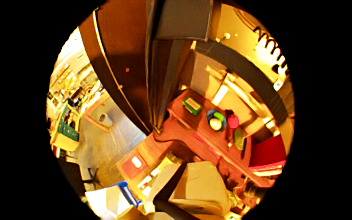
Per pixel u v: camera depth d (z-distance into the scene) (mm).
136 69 193
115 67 135
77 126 861
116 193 135
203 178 56
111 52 99
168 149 354
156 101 132
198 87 402
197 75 354
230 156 194
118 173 657
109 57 103
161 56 55
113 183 517
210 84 328
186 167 95
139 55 167
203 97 394
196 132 271
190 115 317
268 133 123
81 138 798
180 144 372
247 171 125
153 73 75
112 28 53
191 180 58
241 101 232
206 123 293
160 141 380
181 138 393
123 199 124
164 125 441
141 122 392
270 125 102
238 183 166
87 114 561
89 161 581
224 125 268
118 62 133
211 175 57
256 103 153
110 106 1468
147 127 480
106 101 1586
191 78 398
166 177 72
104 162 698
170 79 62
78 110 1343
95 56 71
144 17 77
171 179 59
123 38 95
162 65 67
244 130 257
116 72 147
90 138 885
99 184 359
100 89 689
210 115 314
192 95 400
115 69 139
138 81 230
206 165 87
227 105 312
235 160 178
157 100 132
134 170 261
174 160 279
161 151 346
